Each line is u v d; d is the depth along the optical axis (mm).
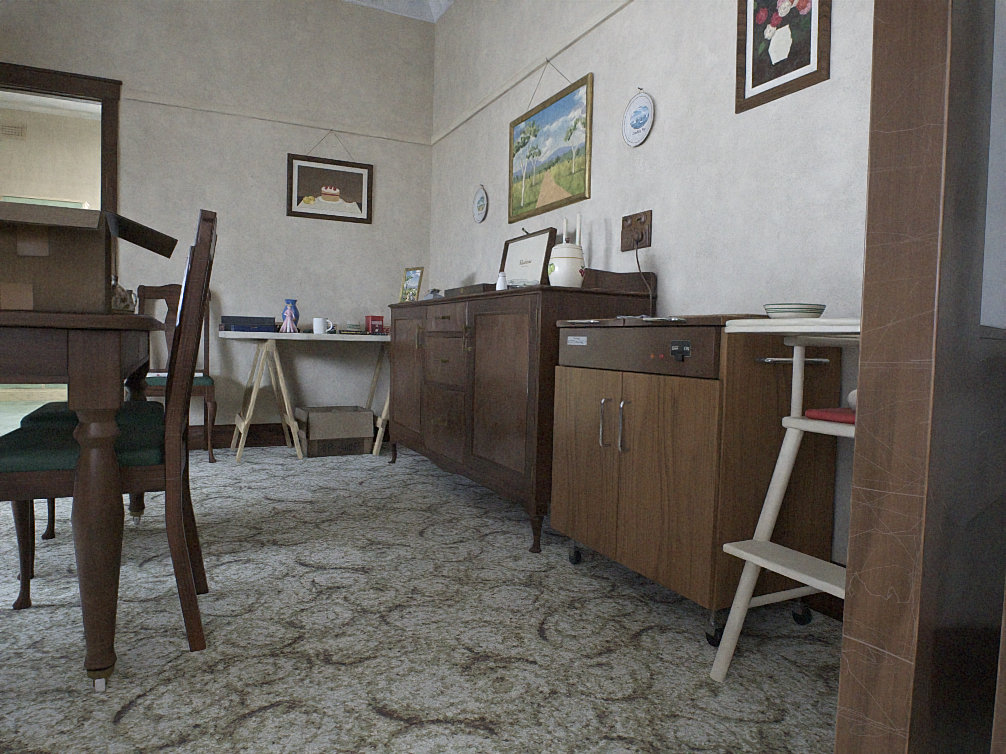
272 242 4266
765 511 1407
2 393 6502
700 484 1568
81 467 1266
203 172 4063
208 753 1137
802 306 1189
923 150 340
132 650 1497
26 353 1205
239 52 4111
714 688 1407
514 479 2421
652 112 2487
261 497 2959
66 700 1281
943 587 382
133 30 3850
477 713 1291
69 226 1106
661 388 1696
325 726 1231
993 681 611
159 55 3918
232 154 4130
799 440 1386
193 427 4109
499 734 1223
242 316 3853
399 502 2944
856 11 1744
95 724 1206
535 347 2280
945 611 389
